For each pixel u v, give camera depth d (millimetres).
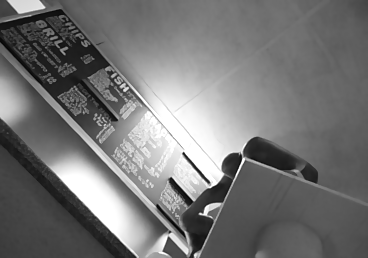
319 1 2439
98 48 2743
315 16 2490
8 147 735
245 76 2827
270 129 2982
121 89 2702
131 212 3292
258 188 653
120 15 2869
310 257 583
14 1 2840
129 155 2349
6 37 2030
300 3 2477
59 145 3042
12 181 707
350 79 2623
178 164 2761
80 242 755
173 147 2840
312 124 2863
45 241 690
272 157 946
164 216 2278
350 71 2597
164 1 2723
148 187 2324
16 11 2876
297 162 950
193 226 1456
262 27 2619
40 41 2266
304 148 2979
